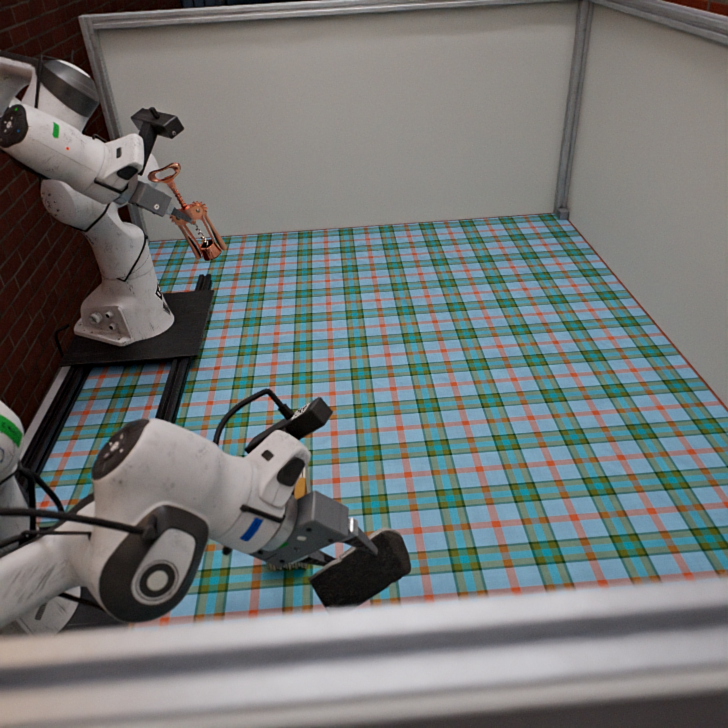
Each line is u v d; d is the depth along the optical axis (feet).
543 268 5.652
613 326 4.836
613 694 0.594
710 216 4.034
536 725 0.610
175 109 5.851
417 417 4.080
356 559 2.516
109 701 0.611
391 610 0.676
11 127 3.151
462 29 5.636
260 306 5.338
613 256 5.497
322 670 0.626
